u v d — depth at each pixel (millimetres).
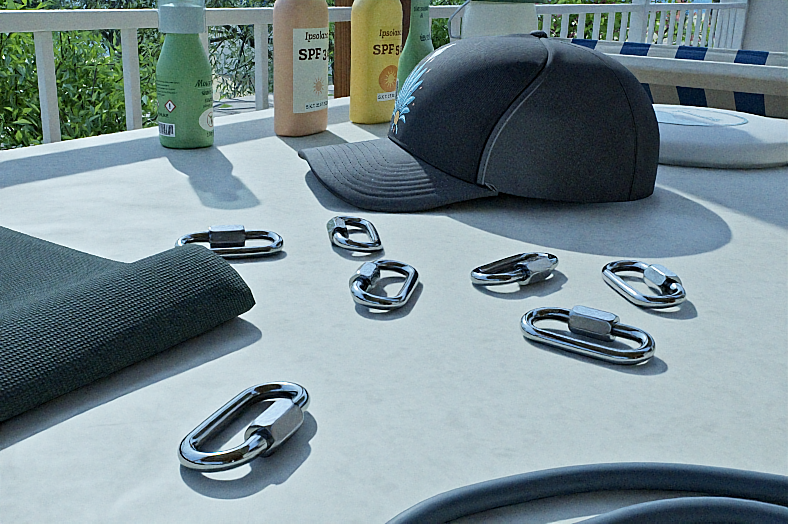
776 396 319
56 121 924
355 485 254
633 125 575
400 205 552
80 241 472
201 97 718
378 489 252
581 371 334
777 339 371
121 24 961
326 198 582
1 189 576
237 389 310
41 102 916
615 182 574
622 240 508
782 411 307
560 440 283
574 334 369
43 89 908
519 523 238
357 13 849
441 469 263
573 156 557
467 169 564
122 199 562
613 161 568
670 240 512
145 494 246
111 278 342
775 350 359
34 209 531
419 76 600
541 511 244
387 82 881
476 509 238
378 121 885
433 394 311
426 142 579
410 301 400
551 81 558
